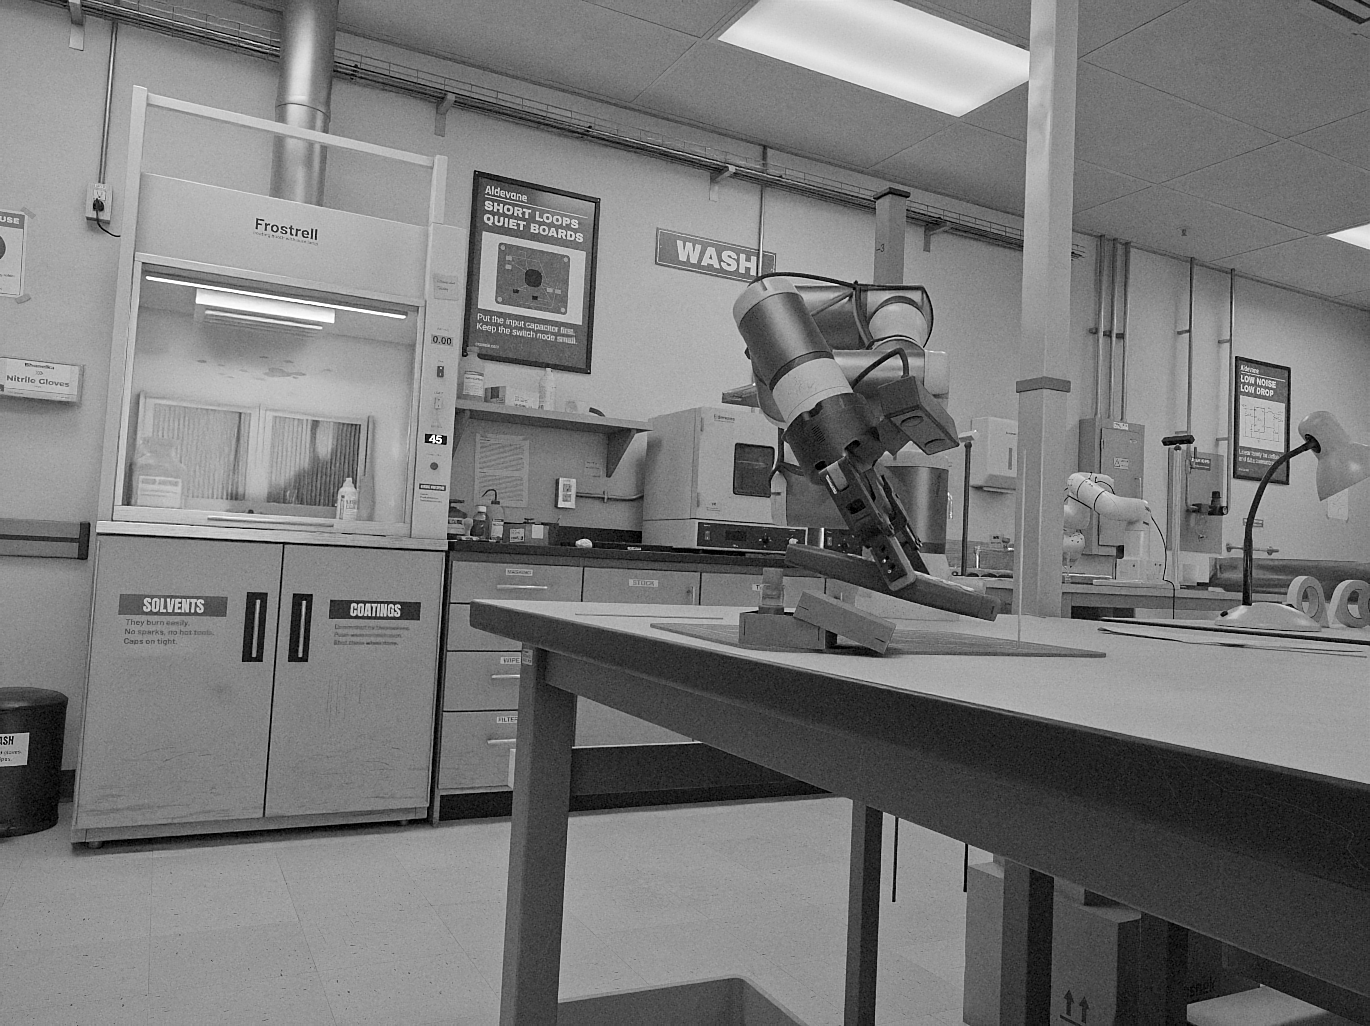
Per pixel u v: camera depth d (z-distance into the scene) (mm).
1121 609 4701
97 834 2743
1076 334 5409
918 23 3453
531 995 1079
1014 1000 1421
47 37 3278
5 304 3205
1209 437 5888
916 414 776
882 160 4622
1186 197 4878
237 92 3536
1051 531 1640
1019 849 488
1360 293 6279
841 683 519
